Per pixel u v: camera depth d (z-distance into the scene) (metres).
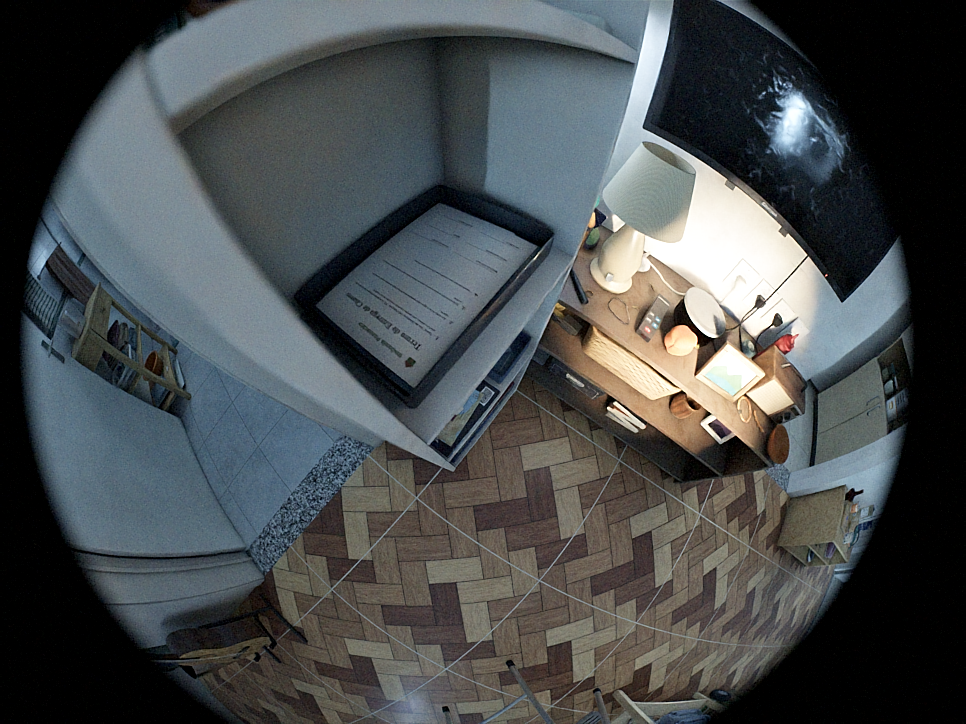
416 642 0.643
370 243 0.430
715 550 0.711
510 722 0.362
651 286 0.682
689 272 0.686
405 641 0.642
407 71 0.254
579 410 1.025
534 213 0.426
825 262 0.226
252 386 0.376
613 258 0.595
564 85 0.221
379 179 0.367
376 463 1.001
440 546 0.857
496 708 0.430
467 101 0.314
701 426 0.722
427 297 0.385
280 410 1.087
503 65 0.235
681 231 0.428
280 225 0.280
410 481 0.973
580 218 0.376
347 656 0.567
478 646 0.638
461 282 0.397
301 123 0.210
